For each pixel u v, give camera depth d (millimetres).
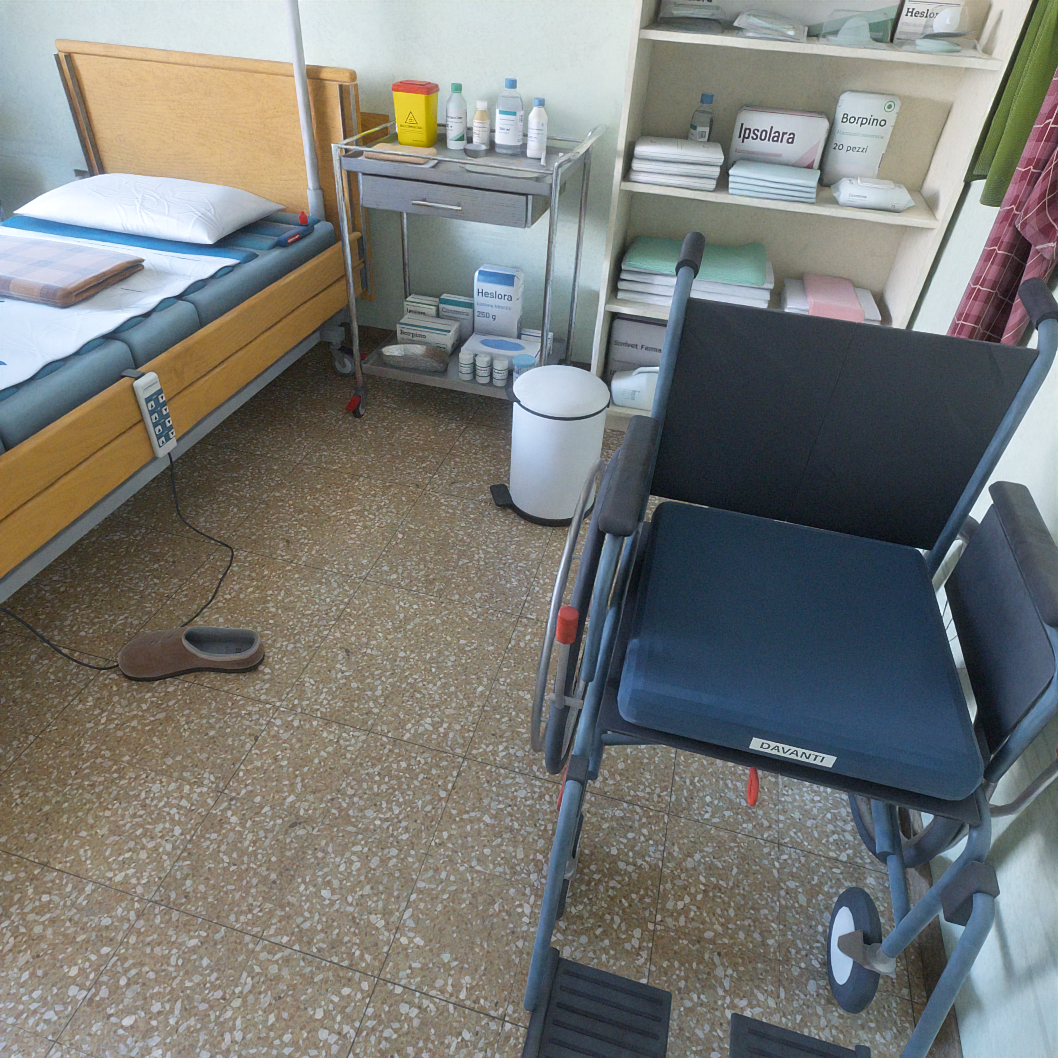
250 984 1074
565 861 857
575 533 1081
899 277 2032
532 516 1959
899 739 775
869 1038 1063
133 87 2281
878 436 991
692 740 842
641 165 1876
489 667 1571
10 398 1350
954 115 1836
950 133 1838
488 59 2112
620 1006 963
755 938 1163
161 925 1130
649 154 1853
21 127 2643
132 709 1437
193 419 1726
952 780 762
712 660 848
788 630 893
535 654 1607
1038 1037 850
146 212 1983
